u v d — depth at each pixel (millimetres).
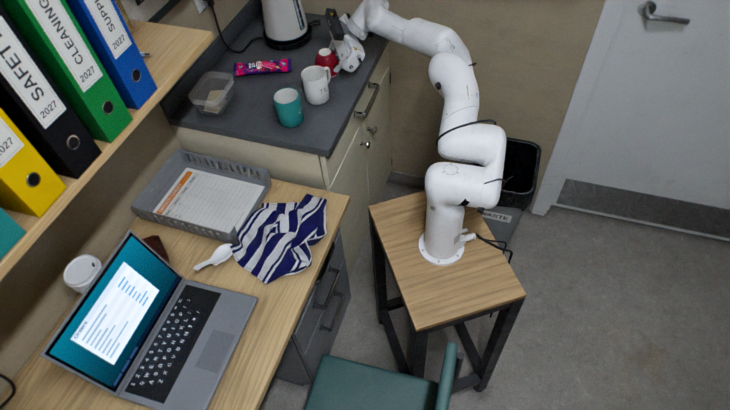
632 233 2230
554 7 1560
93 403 1143
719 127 1761
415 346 1268
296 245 1388
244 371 1171
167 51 1114
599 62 1640
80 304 1056
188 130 1545
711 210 2061
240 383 1153
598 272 2115
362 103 1686
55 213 845
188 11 1521
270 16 1641
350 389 1383
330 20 1478
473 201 1076
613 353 1892
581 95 1758
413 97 2028
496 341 1440
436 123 2098
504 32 1679
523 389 1826
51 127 800
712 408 1750
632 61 1674
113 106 913
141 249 1197
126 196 1434
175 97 1525
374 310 2061
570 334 1949
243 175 1556
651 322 1962
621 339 1925
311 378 1754
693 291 2035
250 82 1615
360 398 1366
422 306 1221
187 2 1507
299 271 1323
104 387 1105
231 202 1497
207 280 1335
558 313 2007
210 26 1643
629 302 2020
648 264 2126
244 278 1333
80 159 870
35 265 1186
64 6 773
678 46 1588
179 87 1533
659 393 1791
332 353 1954
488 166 1077
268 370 1169
